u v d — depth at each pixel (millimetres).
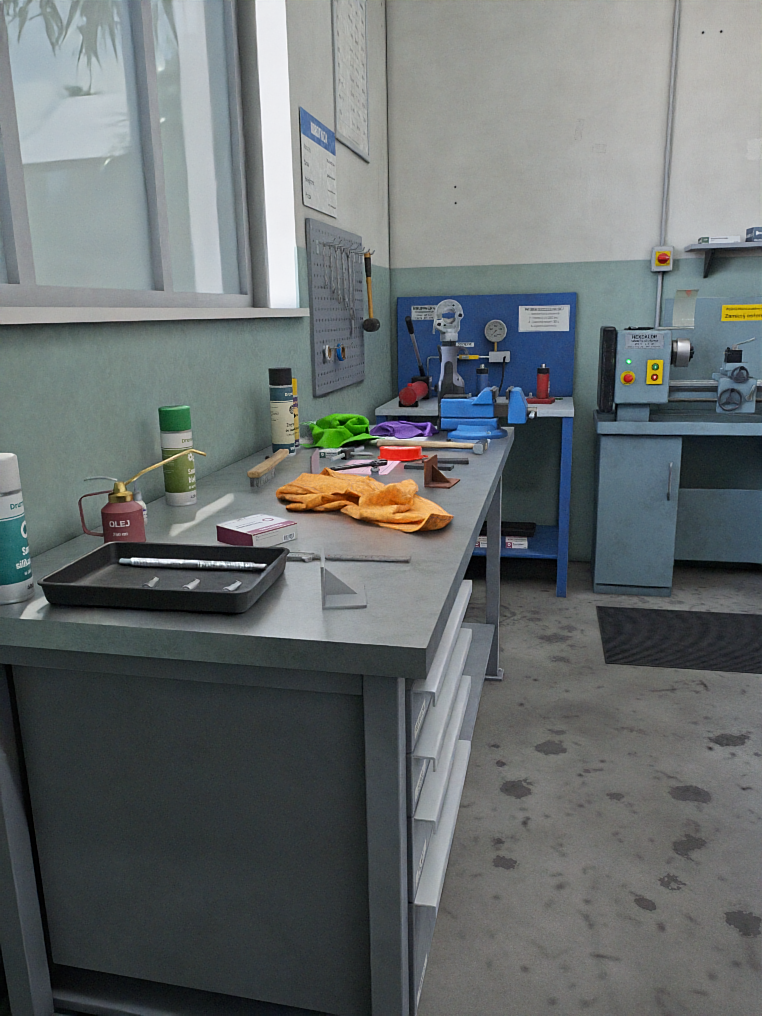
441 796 1118
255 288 2662
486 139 3776
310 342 2775
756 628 3231
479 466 2009
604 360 3469
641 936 1666
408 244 3971
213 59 2369
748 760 2301
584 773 2254
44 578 1100
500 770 2278
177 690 1097
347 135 3143
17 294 1512
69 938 1254
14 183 1493
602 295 3822
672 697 2682
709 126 3558
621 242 3752
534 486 4115
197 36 2262
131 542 1267
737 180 3584
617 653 3024
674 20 3475
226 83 2464
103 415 1525
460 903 1770
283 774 1091
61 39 1658
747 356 3659
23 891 1208
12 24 1511
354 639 958
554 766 2292
